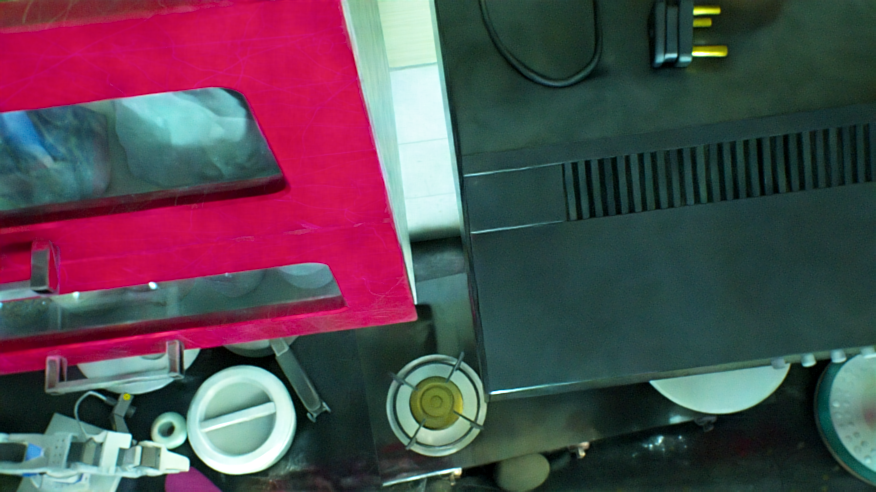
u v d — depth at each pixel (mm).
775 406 1531
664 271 702
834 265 704
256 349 1533
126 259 719
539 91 701
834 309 710
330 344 1604
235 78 492
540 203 691
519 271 699
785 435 1513
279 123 544
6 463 1286
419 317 1521
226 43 460
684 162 689
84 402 1585
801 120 686
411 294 905
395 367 1492
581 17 724
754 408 1531
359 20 568
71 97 490
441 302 1529
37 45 443
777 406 1531
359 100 530
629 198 801
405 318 979
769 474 1491
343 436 1544
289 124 546
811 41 706
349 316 945
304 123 547
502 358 710
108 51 454
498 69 710
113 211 645
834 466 1492
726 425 1523
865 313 711
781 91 692
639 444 1517
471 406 1462
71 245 679
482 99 701
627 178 808
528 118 693
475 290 701
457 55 716
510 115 695
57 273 669
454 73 710
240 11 437
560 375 713
